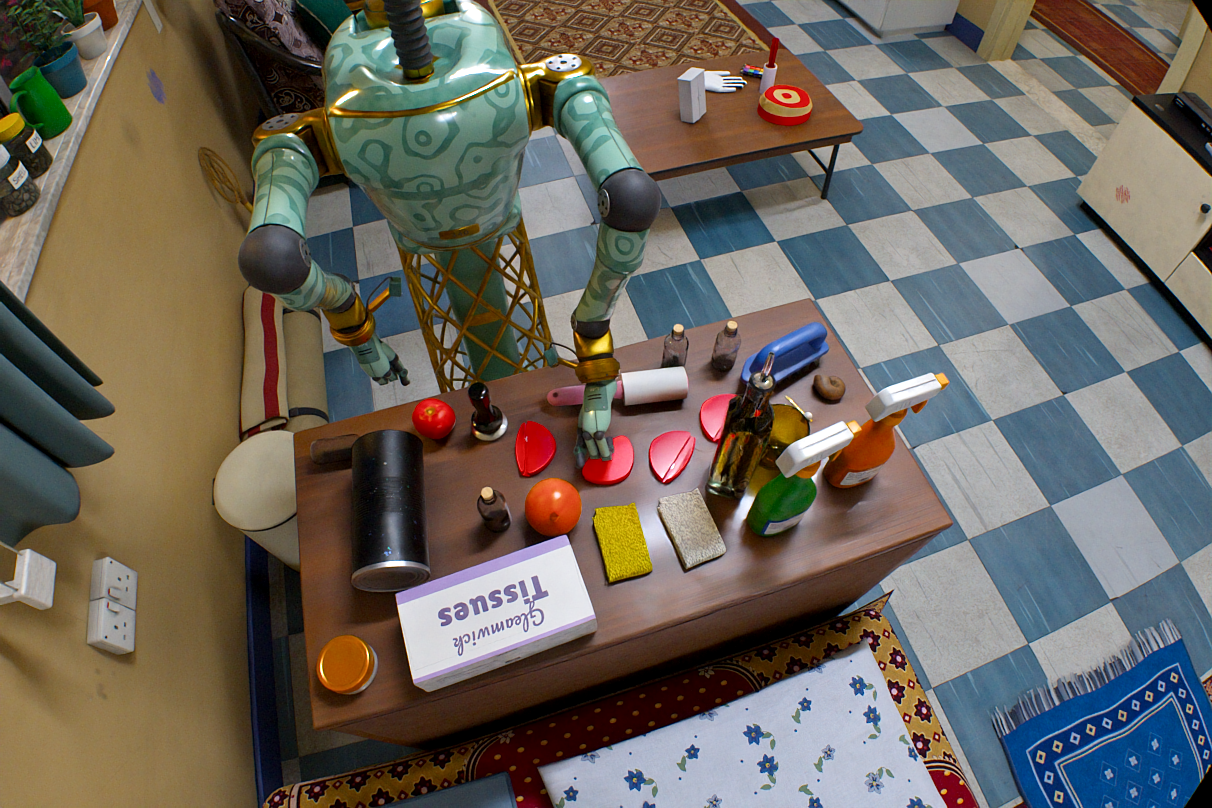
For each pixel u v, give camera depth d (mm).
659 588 829
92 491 1006
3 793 597
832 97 2178
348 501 912
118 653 943
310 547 874
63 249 1070
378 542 771
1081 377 1875
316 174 741
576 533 875
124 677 947
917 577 1557
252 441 1409
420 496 842
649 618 808
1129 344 1942
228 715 1230
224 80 2251
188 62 1903
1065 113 2694
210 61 2126
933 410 1829
